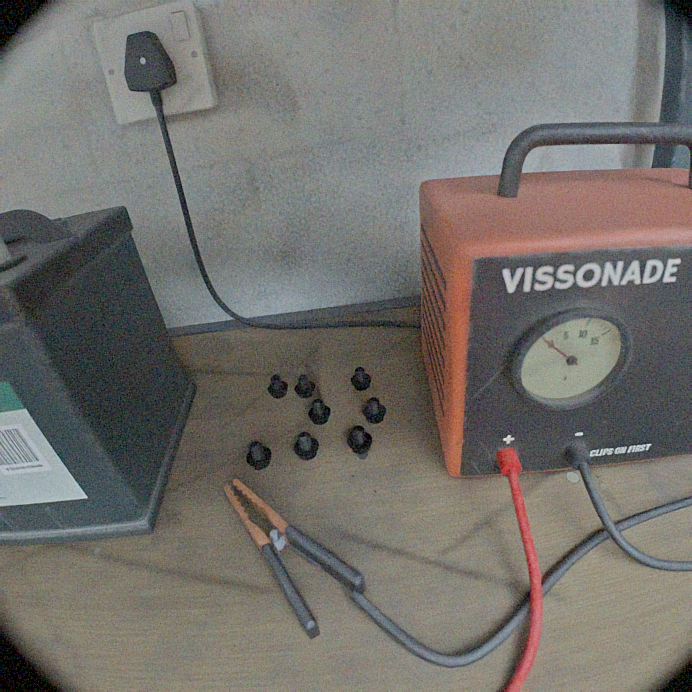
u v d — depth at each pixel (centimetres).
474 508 27.2
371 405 34.5
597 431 25.2
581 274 19.4
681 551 22.2
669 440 25.7
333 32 43.1
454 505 27.6
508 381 23.1
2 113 42.8
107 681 19.0
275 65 44.5
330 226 55.2
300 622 21.7
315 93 46.5
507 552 24.2
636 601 20.3
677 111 42.8
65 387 21.3
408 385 39.4
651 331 21.1
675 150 45.0
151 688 18.9
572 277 19.5
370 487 29.7
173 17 36.8
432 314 30.2
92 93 43.6
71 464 23.6
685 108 42.2
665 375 22.7
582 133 22.9
